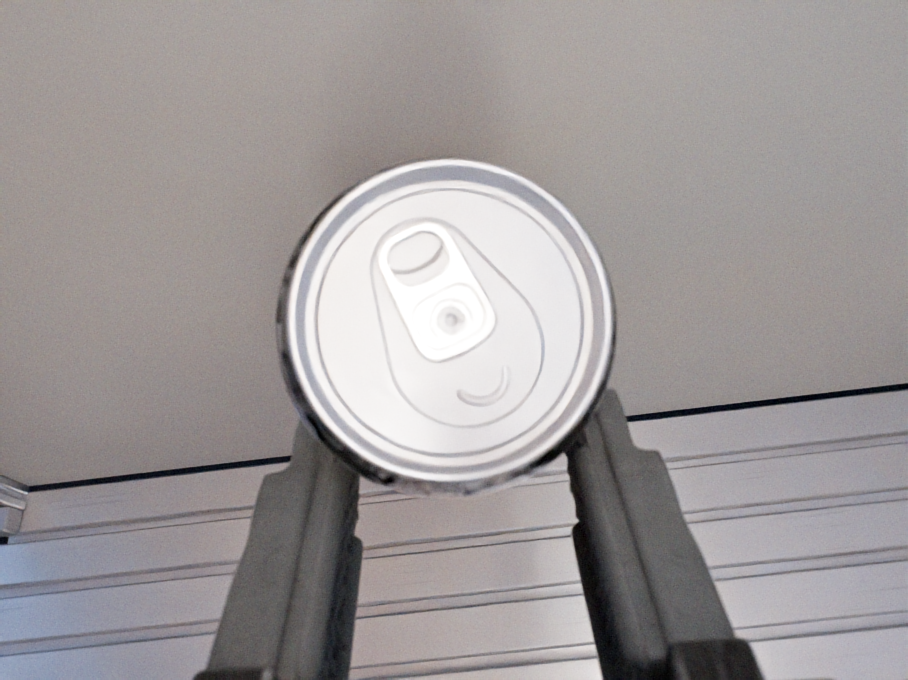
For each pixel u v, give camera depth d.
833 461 0.519
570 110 0.255
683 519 0.125
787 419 0.537
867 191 0.315
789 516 0.505
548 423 0.124
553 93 0.247
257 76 0.230
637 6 0.219
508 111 0.253
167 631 0.522
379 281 0.122
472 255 0.123
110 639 0.523
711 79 0.248
